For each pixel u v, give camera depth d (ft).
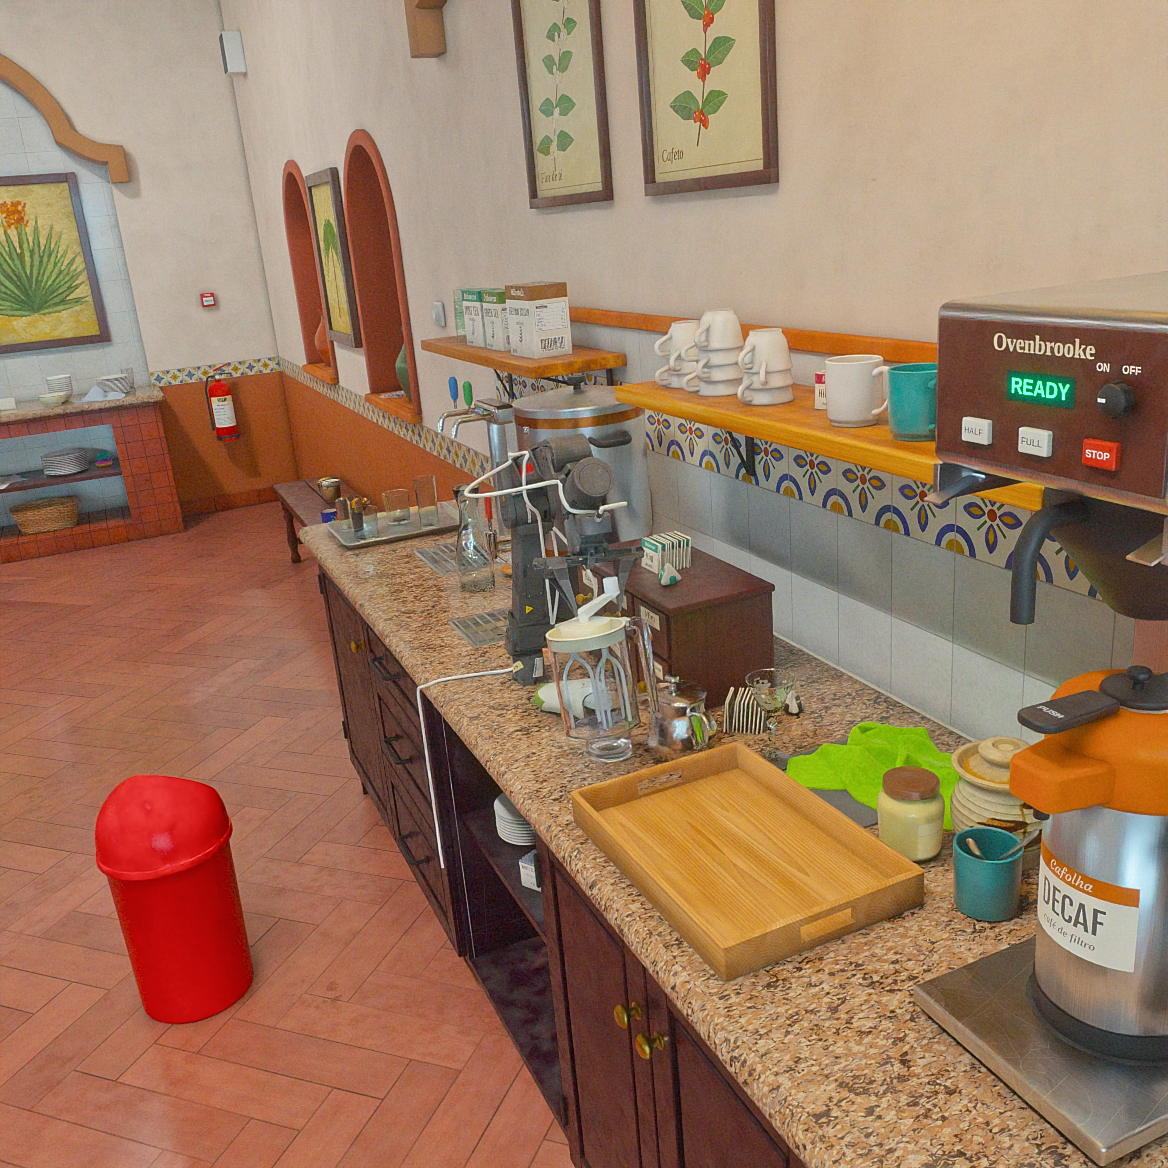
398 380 15.563
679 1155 4.901
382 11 12.751
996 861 4.252
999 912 4.325
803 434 5.231
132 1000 9.062
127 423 22.846
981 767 4.649
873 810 5.179
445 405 13.624
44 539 22.780
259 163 22.366
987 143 4.933
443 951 9.334
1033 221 4.786
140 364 24.343
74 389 23.944
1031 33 4.600
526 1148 7.285
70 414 22.373
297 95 17.818
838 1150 3.377
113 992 9.180
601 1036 5.605
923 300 5.510
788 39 6.072
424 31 10.923
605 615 6.696
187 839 8.309
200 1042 8.516
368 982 9.030
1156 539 2.698
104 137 22.667
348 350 18.158
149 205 23.317
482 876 8.424
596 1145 6.097
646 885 4.647
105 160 22.410
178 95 23.007
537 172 9.570
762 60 6.222
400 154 13.236
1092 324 2.690
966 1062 3.671
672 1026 4.685
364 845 11.052
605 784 5.333
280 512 24.831
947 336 3.140
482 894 8.466
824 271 6.192
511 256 10.562
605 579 5.399
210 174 23.631
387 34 12.752
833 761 5.514
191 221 23.718
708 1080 4.407
